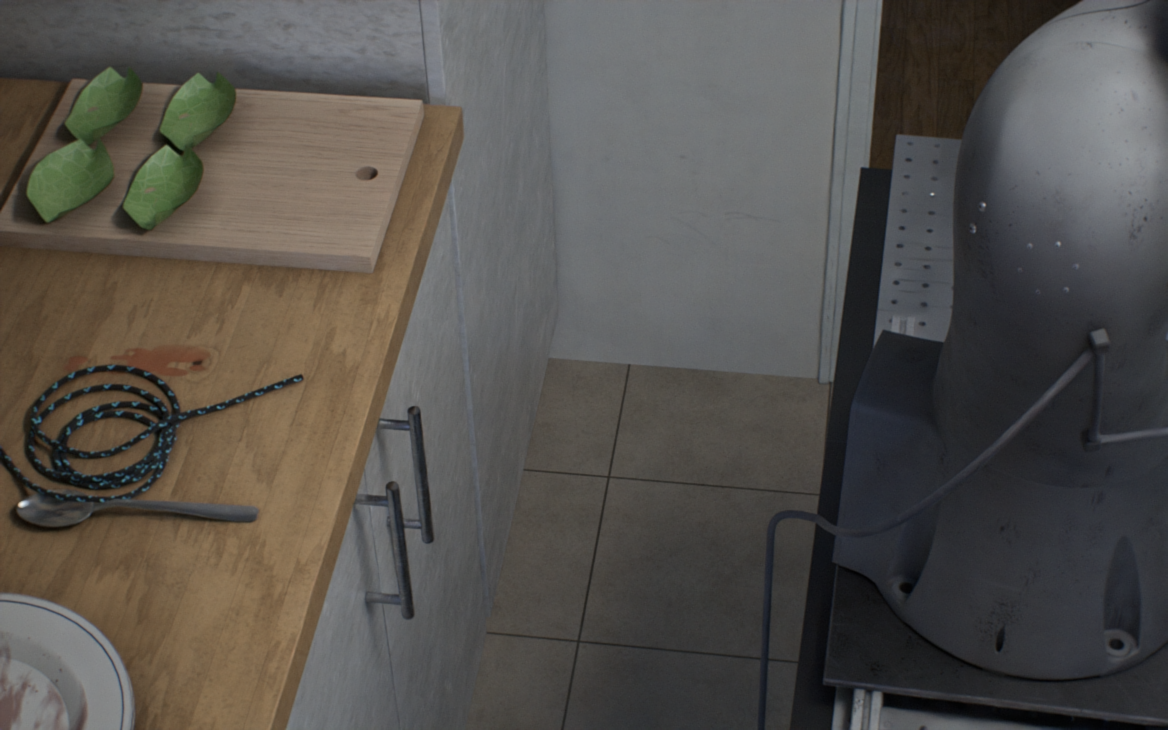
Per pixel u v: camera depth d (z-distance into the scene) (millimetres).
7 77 2171
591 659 2726
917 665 1493
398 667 2091
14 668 1563
